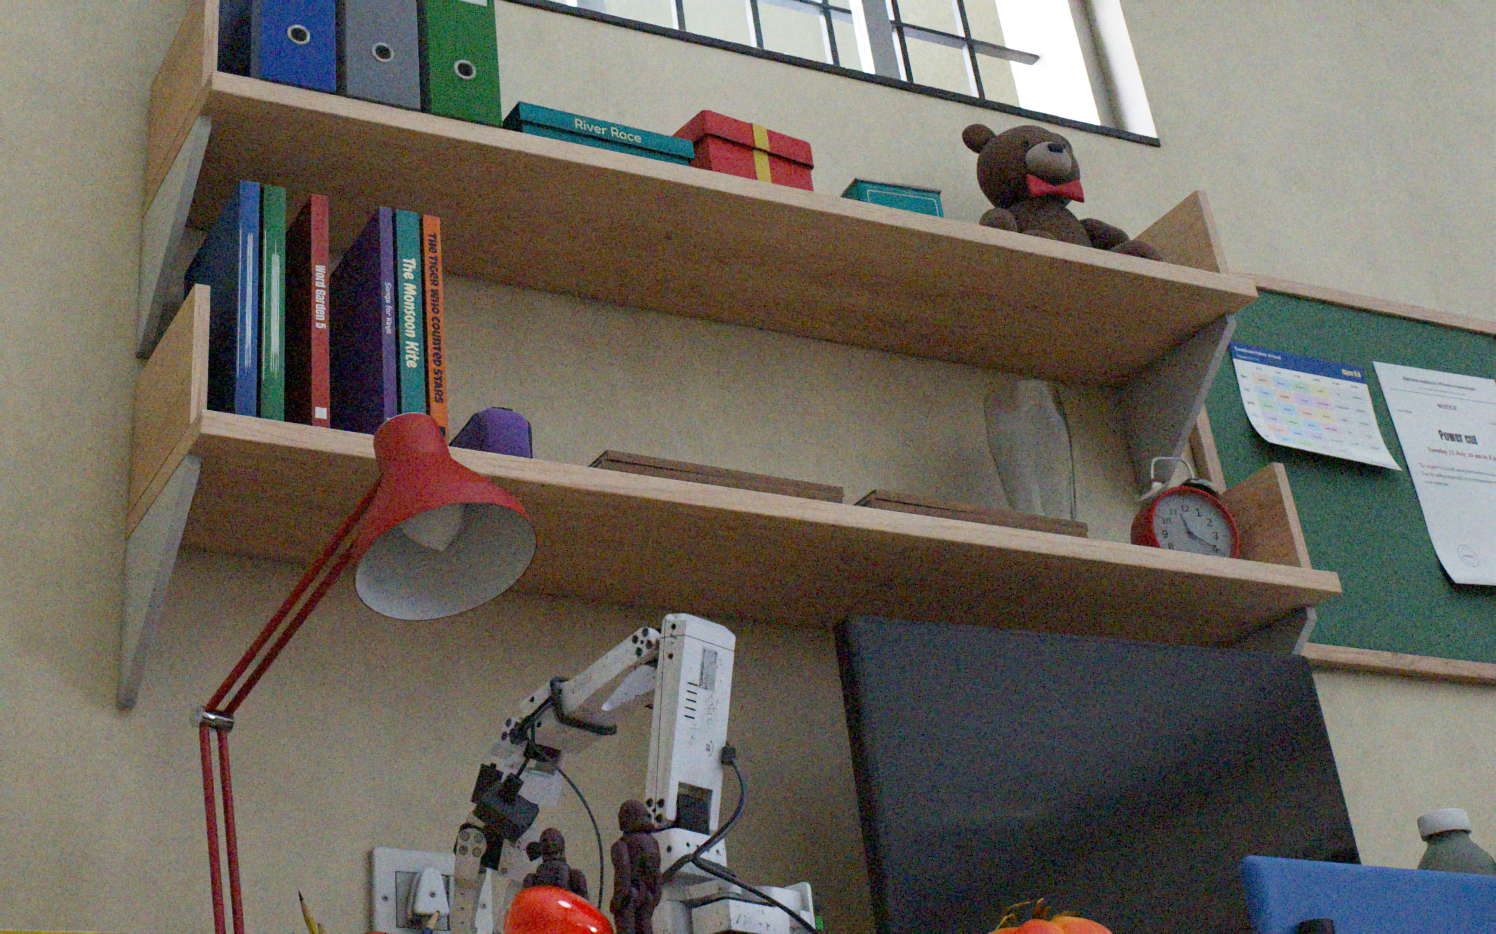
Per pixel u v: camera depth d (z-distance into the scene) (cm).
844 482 210.3
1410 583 229.3
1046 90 282.5
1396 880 116.0
